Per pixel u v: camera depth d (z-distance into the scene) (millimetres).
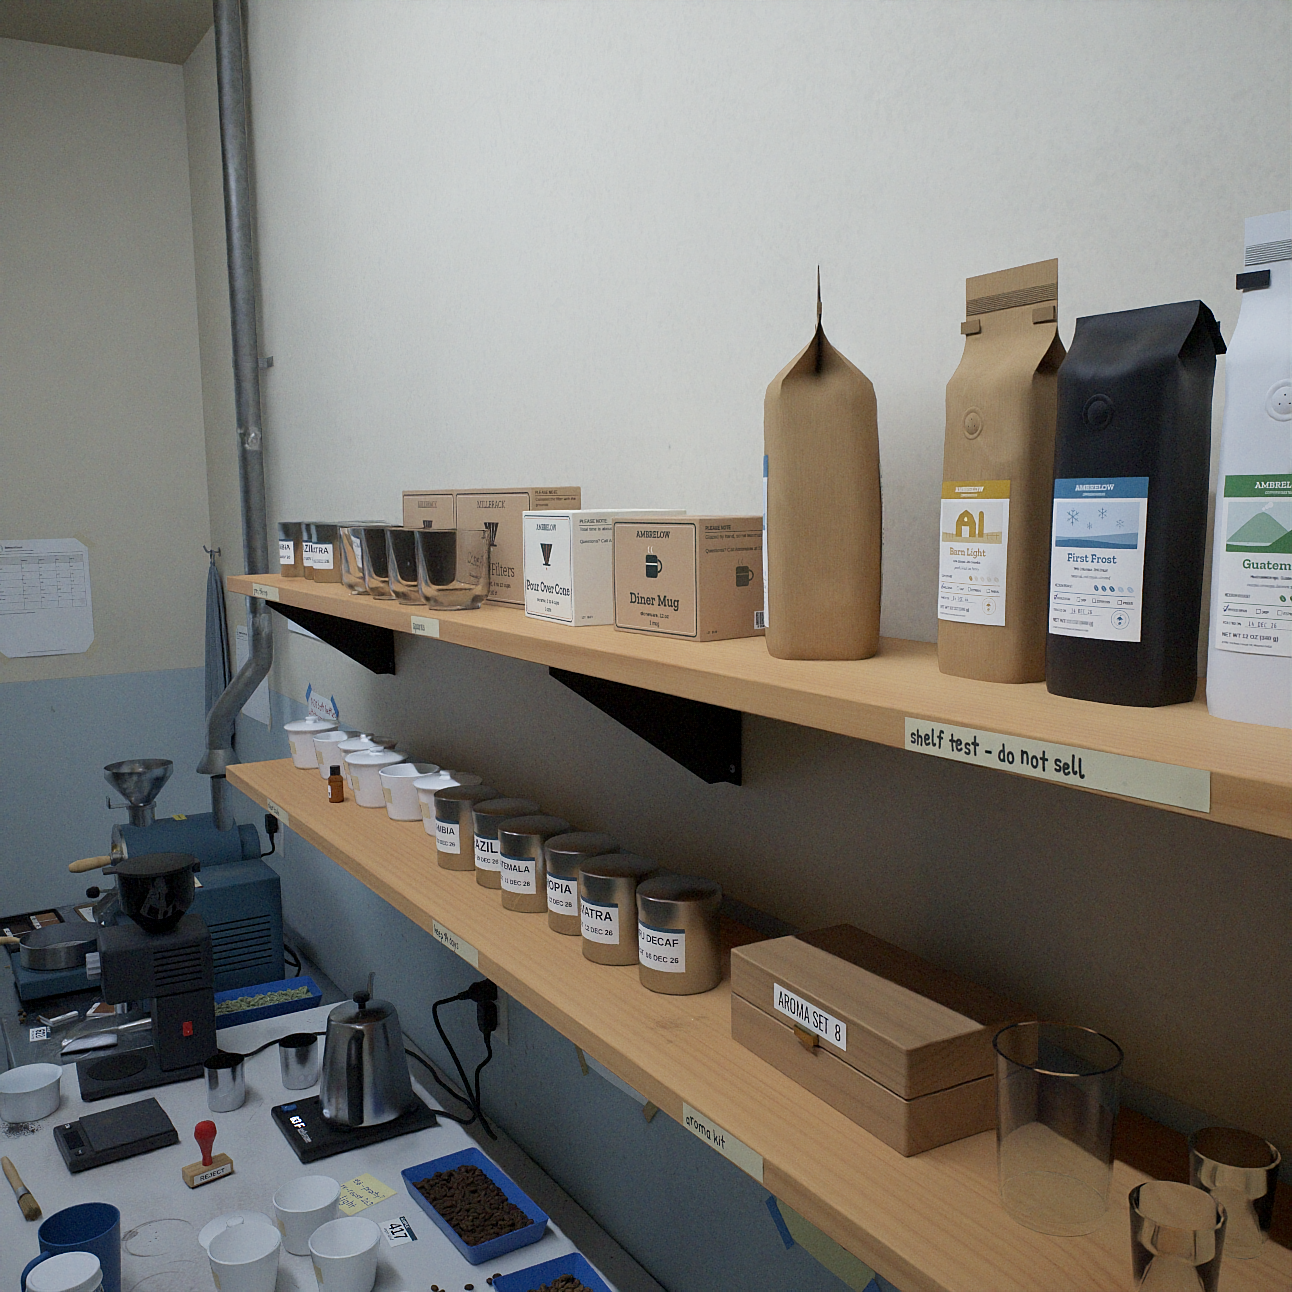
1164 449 702
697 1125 925
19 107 2905
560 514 1218
